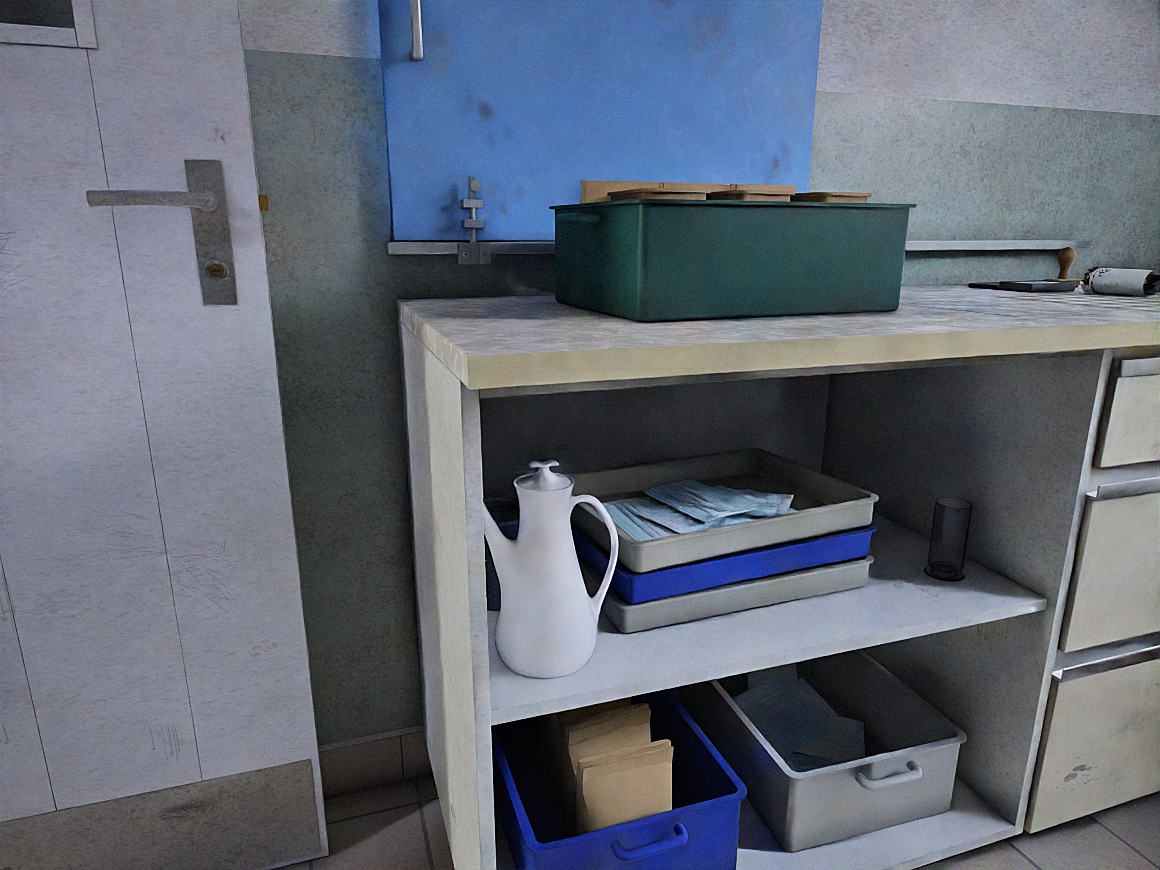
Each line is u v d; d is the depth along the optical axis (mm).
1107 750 1188
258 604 1109
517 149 1187
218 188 956
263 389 1036
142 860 1150
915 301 1176
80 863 1120
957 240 1552
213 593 1084
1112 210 1670
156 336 978
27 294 921
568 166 1219
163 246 955
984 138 1510
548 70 1172
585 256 1025
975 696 1226
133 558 1037
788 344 767
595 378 707
